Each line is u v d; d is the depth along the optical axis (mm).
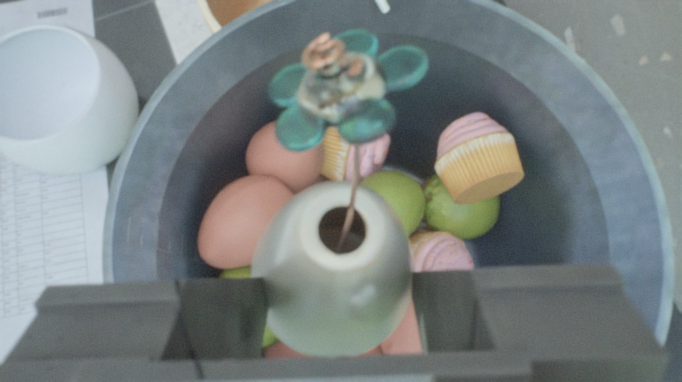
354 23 363
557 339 79
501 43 350
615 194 327
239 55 347
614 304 85
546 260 399
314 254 134
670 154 448
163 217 340
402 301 179
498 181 378
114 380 72
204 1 460
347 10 354
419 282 161
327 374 71
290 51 368
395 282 154
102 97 465
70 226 537
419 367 71
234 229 350
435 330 133
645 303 294
